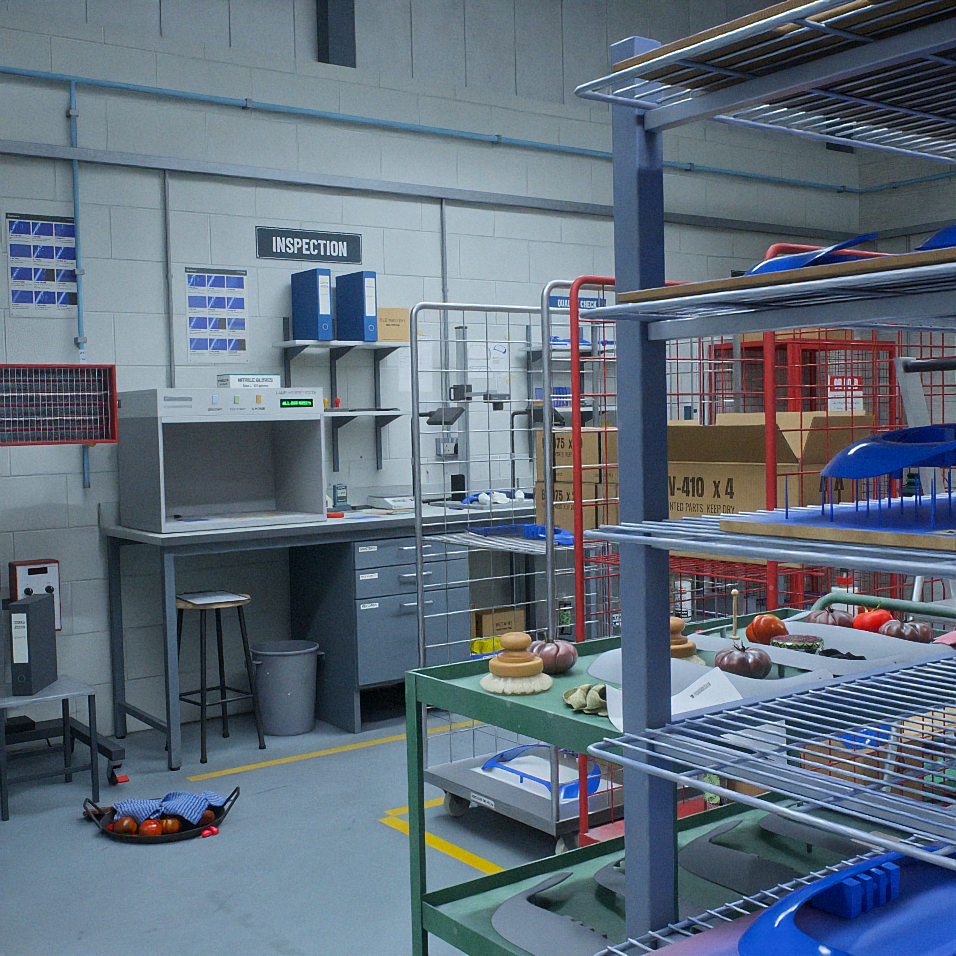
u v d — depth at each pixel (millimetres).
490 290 6293
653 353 1311
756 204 7453
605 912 1952
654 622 1322
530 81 6560
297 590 5490
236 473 5324
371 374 5890
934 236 1028
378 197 5887
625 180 1305
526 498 5955
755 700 1442
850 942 1253
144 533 4727
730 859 2072
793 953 1177
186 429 5184
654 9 7078
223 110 5408
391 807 4139
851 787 1088
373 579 5111
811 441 2935
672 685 1845
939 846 1434
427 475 6095
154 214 5236
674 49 1117
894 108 1313
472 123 6198
